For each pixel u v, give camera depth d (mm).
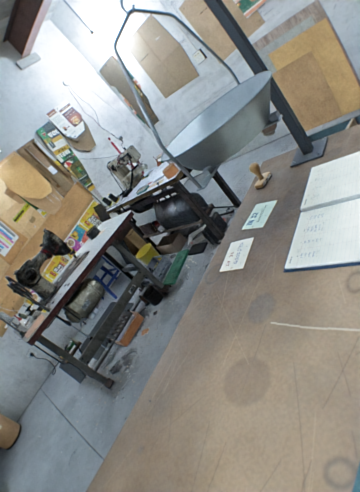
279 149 3094
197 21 2748
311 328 434
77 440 1889
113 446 520
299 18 2307
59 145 3343
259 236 699
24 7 2646
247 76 2963
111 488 448
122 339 2331
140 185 2756
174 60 3201
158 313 2390
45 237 2130
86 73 3747
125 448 498
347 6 2055
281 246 619
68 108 3491
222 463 370
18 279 1968
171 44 3067
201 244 2697
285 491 295
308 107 2791
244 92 608
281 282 545
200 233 2812
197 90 3371
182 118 3785
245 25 2575
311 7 2194
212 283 690
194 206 2302
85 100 3687
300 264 534
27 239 2992
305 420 343
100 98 3835
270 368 432
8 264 2858
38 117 3263
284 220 677
